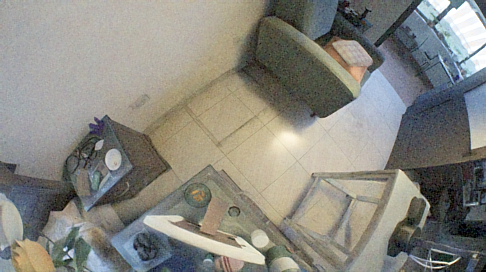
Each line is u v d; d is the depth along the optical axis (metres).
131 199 1.153
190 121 1.288
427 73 1.440
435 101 0.756
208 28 0.736
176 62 0.831
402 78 1.475
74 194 0.711
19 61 0.140
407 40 1.440
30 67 0.201
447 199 0.656
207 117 1.295
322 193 1.176
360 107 1.337
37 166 0.474
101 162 0.658
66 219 0.494
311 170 1.215
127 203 1.144
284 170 1.216
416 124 1.008
